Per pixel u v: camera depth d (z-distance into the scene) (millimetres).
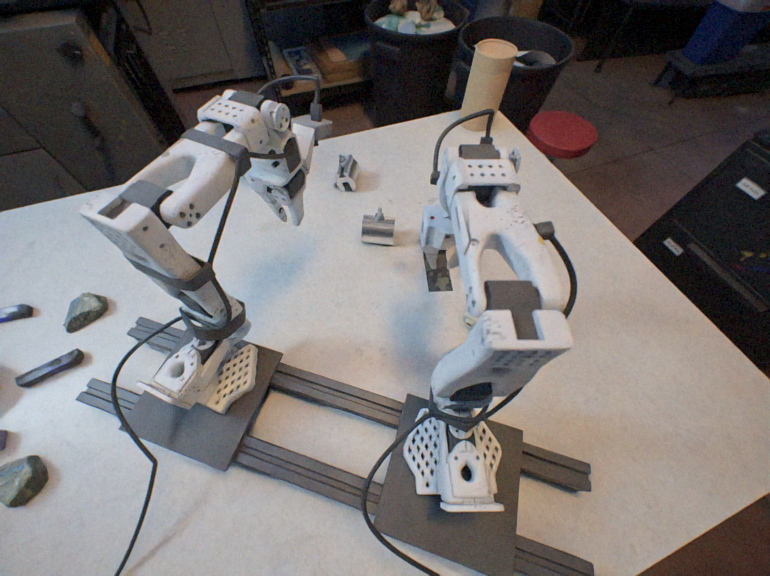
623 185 2027
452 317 499
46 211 605
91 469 388
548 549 329
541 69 1420
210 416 386
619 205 1935
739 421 424
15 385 438
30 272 533
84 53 981
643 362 464
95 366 453
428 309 506
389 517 336
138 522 338
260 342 474
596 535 360
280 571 341
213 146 269
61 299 508
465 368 216
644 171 2099
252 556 347
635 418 424
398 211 615
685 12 2674
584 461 398
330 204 622
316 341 476
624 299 519
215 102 290
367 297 516
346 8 2469
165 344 439
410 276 537
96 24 1354
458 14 1779
